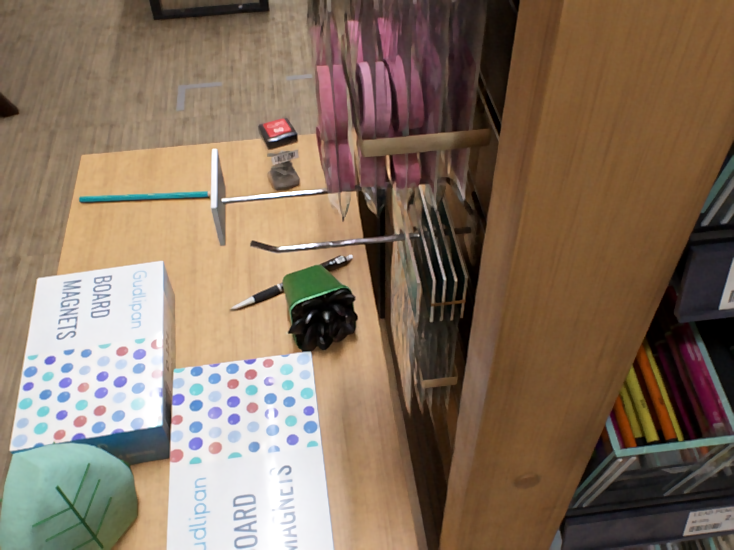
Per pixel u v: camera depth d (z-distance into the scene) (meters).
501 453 0.394
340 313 0.686
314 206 0.857
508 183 0.269
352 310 0.711
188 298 0.766
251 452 0.584
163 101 1.968
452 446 0.678
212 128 1.885
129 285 0.705
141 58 2.112
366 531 0.596
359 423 0.663
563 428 0.381
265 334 0.733
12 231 1.642
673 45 0.212
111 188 0.884
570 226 0.265
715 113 0.234
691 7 0.204
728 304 0.299
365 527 0.599
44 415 0.610
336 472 0.632
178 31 2.209
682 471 0.490
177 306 0.759
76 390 0.626
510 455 0.397
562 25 0.203
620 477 0.456
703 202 0.265
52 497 0.491
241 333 0.734
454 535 0.491
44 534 0.499
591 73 0.216
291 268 0.792
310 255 0.805
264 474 0.571
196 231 0.832
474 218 0.477
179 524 0.545
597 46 0.209
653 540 0.497
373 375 0.698
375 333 0.731
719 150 0.246
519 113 0.246
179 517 0.549
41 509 0.486
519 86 0.243
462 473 0.434
